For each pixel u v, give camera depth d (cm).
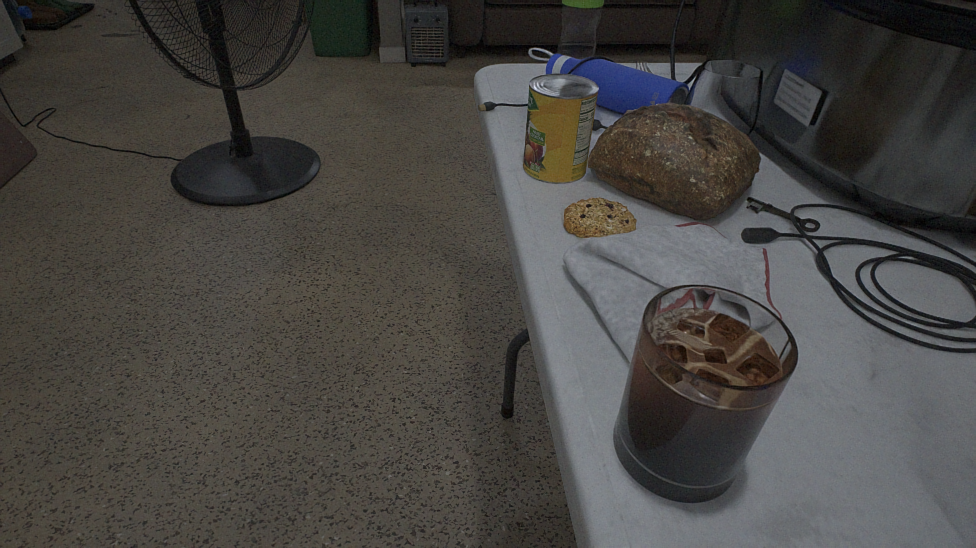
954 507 33.6
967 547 31.6
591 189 63.4
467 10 315.8
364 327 149.9
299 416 126.4
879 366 42.7
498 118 79.2
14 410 125.5
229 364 138.2
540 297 48.1
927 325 46.3
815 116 61.0
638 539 31.5
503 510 109.9
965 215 53.0
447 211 197.9
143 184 207.1
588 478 34.5
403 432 123.7
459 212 197.6
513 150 70.8
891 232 57.9
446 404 130.2
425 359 141.3
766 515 32.8
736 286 48.8
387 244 180.8
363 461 117.7
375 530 106.1
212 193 196.8
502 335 148.9
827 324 46.3
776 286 50.2
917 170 53.0
